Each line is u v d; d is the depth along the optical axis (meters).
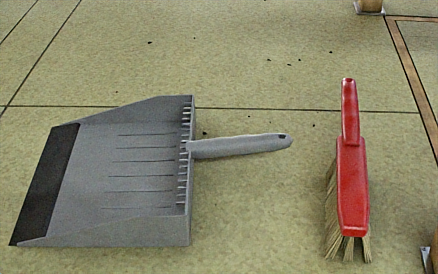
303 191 0.703
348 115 0.708
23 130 0.834
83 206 0.689
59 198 0.702
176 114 0.823
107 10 1.181
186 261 0.619
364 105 0.853
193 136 0.761
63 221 0.668
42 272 0.609
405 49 0.998
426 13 1.124
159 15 1.145
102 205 0.690
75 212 0.681
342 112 0.720
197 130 0.816
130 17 1.145
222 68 0.958
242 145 0.693
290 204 0.685
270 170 0.739
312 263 0.608
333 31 1.060
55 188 0.713
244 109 0.858
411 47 1.004
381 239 0.631
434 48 1.000
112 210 0.683
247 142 0.694
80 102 0.890
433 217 0.654
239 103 0.869
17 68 0.994
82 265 0.617
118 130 0.817
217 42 1.036
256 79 0.925
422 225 0.644
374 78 0.916
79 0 1.237
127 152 0.775
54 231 0.655
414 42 1.020
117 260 0.622
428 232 0.634
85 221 0.668
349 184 0.619
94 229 0.622
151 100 0.809
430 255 0.595
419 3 1.166
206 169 0.745
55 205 0.692
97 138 0.803
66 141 0.797
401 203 0.677
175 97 0.806
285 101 0.869
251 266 0.609
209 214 0.677
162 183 0.721
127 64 0.983
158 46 1.033
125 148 0.782
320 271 0.598
